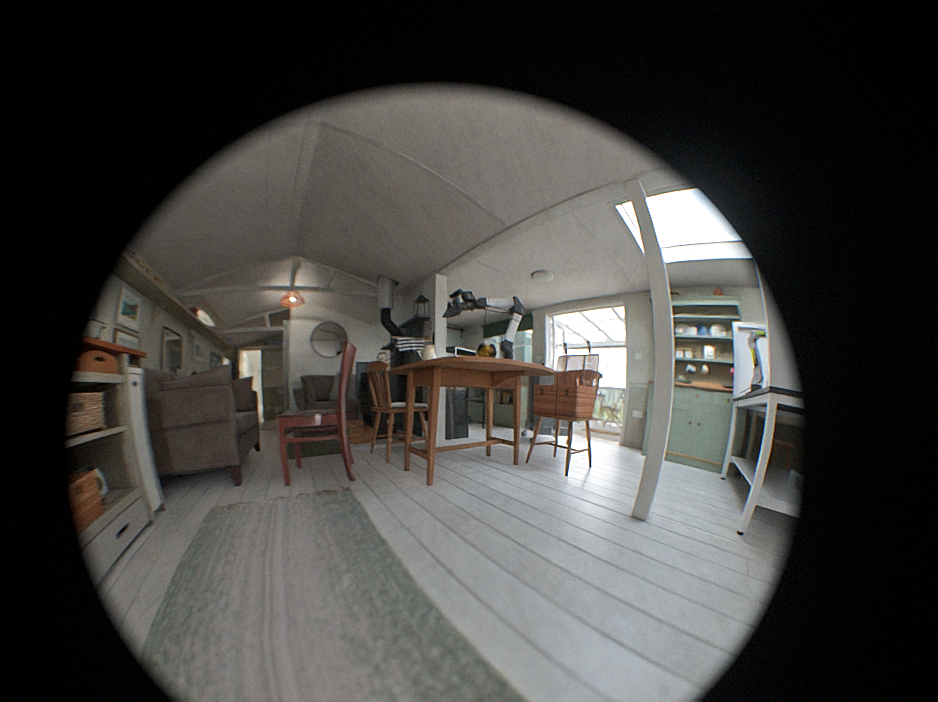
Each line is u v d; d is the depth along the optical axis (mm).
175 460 1025
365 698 300
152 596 351
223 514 918
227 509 973
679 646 287
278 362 5096
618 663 319
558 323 3537
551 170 702
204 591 460
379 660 397
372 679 347
